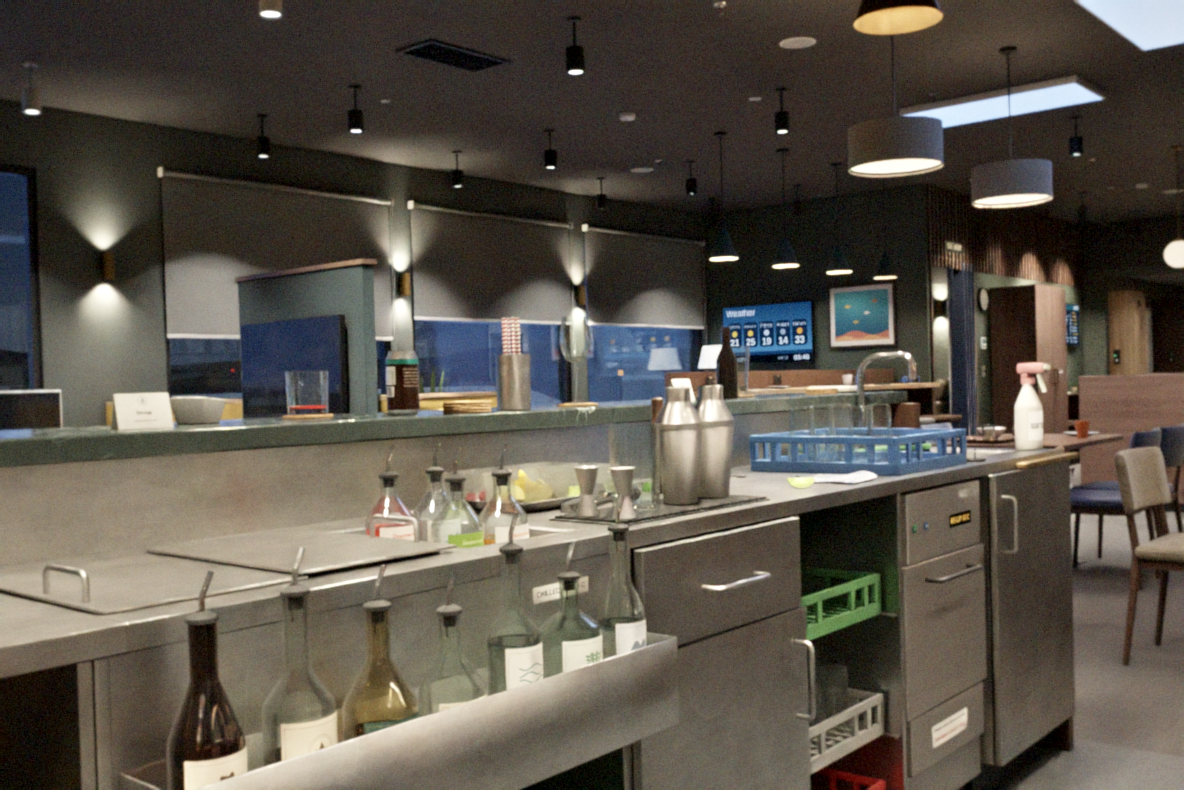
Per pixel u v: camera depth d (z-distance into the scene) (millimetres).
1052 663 3195
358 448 2067
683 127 8323
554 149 8969
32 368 7160
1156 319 17841
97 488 1698
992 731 2915
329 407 5616
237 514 1877
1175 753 3317
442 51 6251
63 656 1113
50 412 7017
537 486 2110
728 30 6044
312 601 1335
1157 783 3082
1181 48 6632
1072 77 7163
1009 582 2955
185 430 1768
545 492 2113
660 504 2072
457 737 1355
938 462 2772
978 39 6337
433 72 6686
